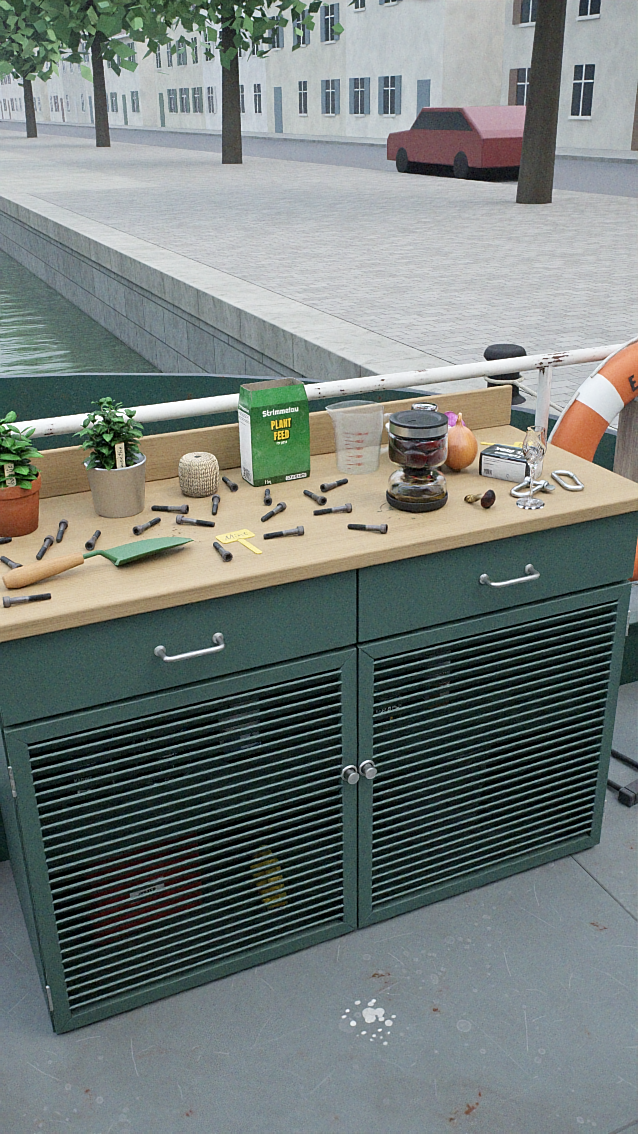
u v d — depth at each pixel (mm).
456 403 2216
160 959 1834
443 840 2226
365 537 1720
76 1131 1646
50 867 1709
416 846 2000
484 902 2099
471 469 2026
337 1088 1709
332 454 2126
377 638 1786
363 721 1823
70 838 1756
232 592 1590
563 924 2040
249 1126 1649
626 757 2519
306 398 1933
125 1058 1770
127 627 1555
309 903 2079
